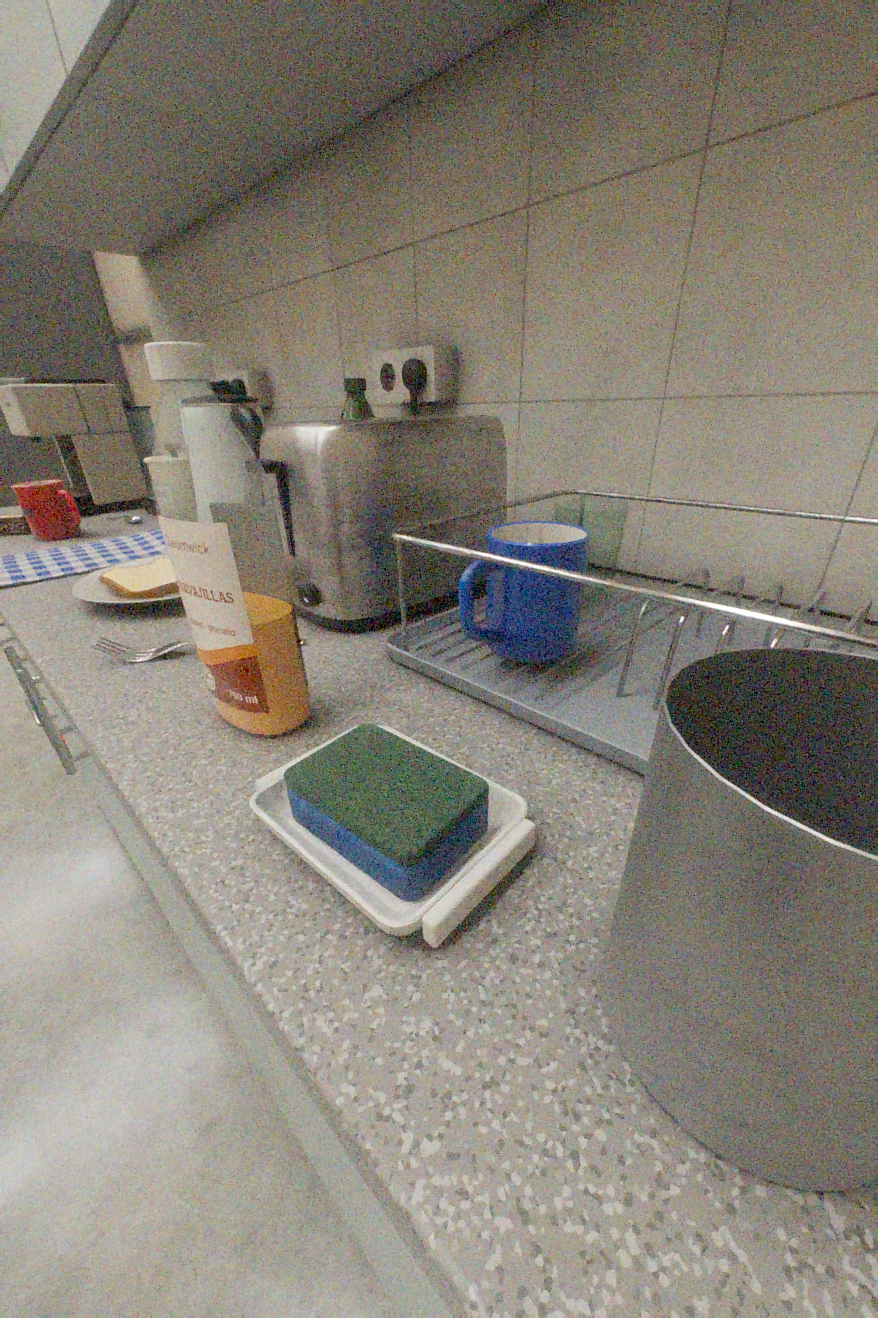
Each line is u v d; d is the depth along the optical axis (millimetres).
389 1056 181
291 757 336
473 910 231
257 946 219
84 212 992
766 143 434
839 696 169
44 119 679
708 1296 131
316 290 881
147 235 1133
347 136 724
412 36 542
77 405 1066
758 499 533
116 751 347
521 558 359
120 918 1255
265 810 278
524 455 711
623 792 298
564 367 626
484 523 567
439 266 696
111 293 1504
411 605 534
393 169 692
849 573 502
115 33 532
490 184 608
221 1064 970
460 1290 133
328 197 788
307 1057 181
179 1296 717
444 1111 166
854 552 493
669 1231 141
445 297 708
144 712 391
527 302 629
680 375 542
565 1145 158
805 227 436
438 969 208
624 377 582
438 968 208
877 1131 125
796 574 534
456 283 688
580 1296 131
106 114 668
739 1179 150
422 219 689
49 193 902
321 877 250
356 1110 167
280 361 1028
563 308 601
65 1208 800
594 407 618
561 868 251
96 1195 812
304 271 885
